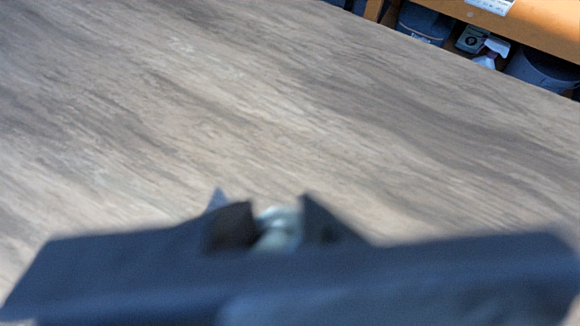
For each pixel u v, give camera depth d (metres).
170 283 0.053
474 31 1.320
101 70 0.524
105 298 0.052
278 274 0.052
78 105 0.497
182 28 0.564
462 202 0.452
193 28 0.565
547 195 0.459
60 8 0.575
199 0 0.592
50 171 0.454
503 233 0.053
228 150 0.474
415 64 0.546
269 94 0.515
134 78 0.520
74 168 0.456
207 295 0.051
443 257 0.050
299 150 0.477
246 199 0.107
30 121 0.484
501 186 0.463
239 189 0.451
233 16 0.579
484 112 0.512
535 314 0.054
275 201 0.445
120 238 0.062
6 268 0.402
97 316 0.053
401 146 0.484
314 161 0.471
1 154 0.462
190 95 0.510
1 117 0.485
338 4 1.573
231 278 0.052
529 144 0.491
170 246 0.059
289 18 0.580
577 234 0.438
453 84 0.532
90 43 0.545
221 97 0.510
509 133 0.498
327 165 0.469
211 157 0.469
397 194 0.454
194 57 0.540
